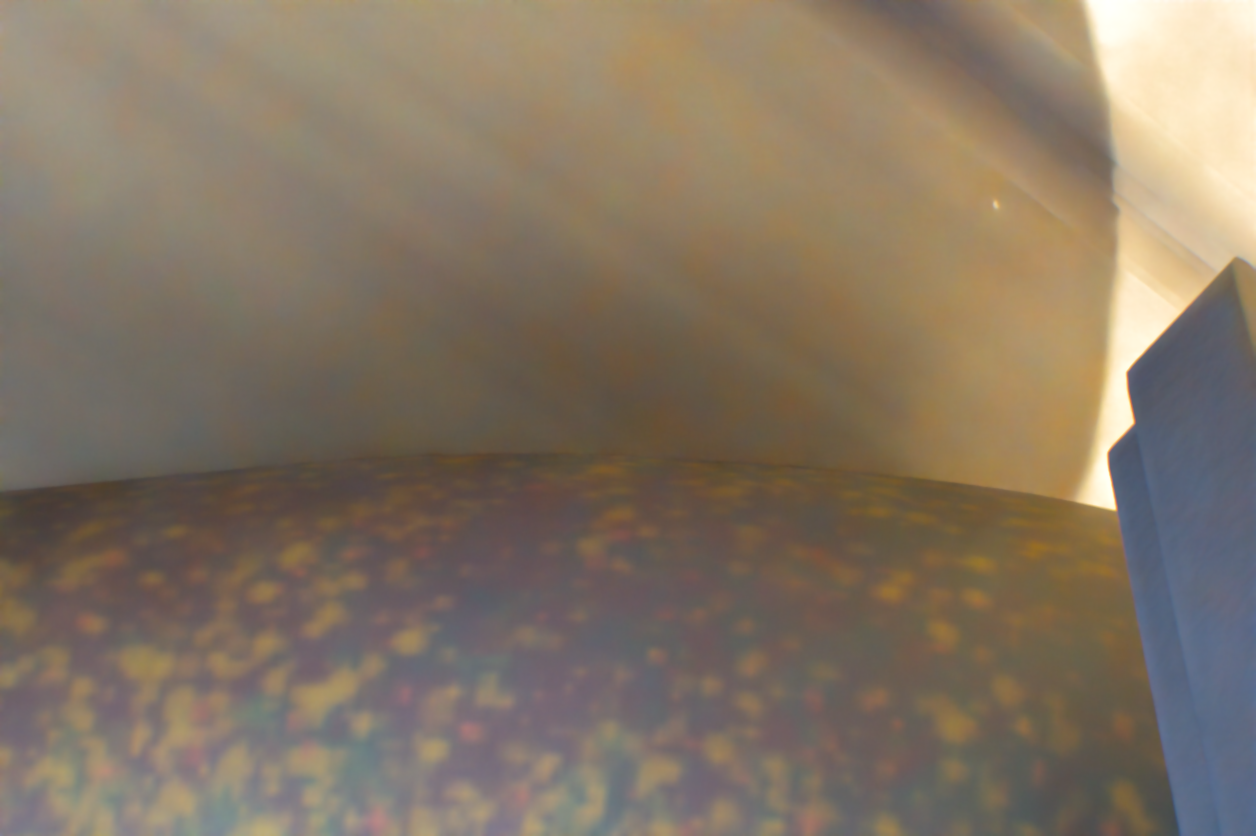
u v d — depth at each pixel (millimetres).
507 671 130
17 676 132
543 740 128
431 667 131
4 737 130
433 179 158
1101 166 167
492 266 161
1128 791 128
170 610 134
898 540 137
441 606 133
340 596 134
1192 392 117
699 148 161
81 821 128
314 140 156
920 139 164
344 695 130
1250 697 105
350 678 131
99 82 152
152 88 153
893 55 162
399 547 136
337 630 132
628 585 134
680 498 140
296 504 140
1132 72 165
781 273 165
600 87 158
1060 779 127
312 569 135
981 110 164
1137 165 167
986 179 165
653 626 132
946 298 167
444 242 160
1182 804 107
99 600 134
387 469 144
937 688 130
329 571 135
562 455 147
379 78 156
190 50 153
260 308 158
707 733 128
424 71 156
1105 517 144
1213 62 166
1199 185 169
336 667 131
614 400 165
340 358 160
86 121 153
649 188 161
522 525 137
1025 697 130
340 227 158
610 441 166
